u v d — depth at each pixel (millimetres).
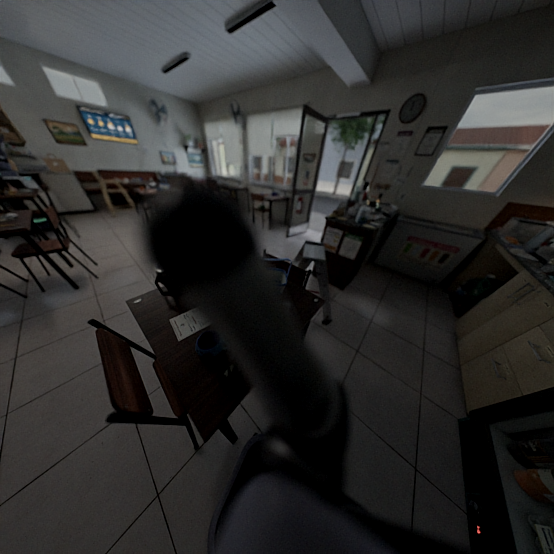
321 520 123
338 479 159
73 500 738
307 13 1418
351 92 2580
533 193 1910
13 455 830
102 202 4440
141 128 4353
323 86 2780
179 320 726
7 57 2821
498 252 1905
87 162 3953
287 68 2787
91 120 3663
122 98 3906
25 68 2966
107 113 3766
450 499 827
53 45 2784
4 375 1109
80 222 3495
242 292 109
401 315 1916
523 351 959
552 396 712
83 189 4096
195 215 87
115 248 2683
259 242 124
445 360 1475
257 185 4749
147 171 4785
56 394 1047
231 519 139
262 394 152
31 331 1384
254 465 712
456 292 2169
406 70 2140
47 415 962
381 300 2119
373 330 1695
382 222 1925
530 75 1648
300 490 137
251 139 4163
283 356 134
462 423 1038
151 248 91
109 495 756
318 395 160
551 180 1805
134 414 437
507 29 1628
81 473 801
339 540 117
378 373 1328
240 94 3877
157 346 621
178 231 85
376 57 2207
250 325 117
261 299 118
